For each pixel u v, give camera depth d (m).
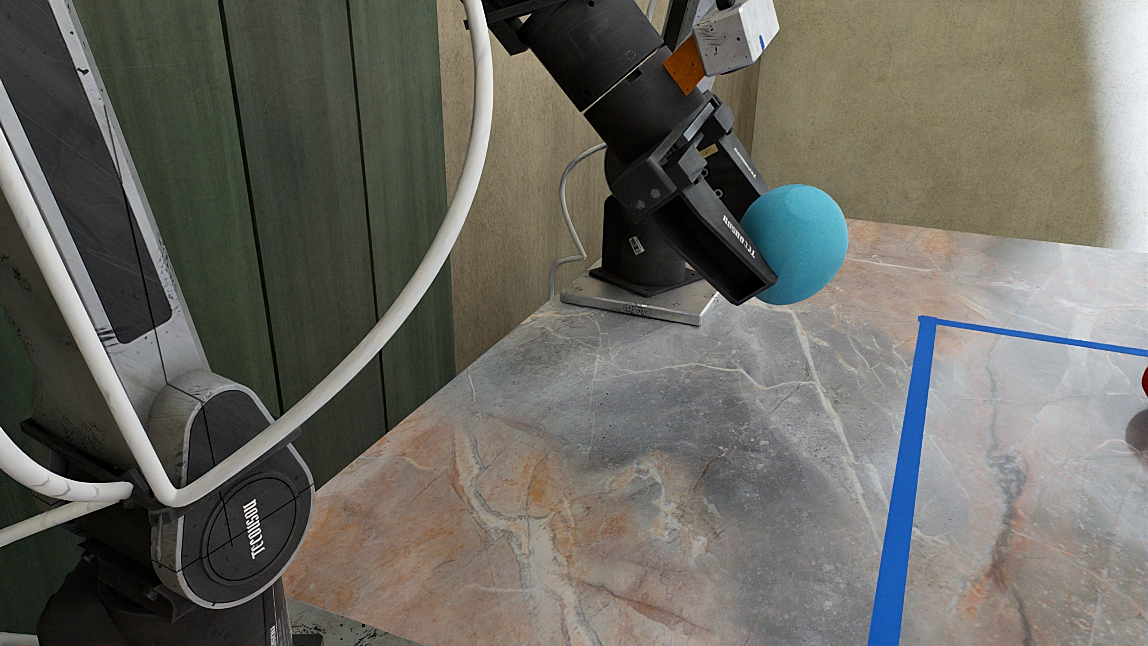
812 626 0.467
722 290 0.448
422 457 0.615
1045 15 2.117
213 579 0.312
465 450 0.624
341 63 0.781
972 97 2.244
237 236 0.702
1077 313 0.869
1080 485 0.593
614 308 0.859
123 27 0.578
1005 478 0.599
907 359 0.769
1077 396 0.709
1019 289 0.928
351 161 0.818
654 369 0.746
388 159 0.871
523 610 0.475
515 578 0.499
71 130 0.255
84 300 0.270
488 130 0.259
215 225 0.679
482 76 0.260
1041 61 2.154
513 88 1.099
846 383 0.725
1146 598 0.492
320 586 0.492
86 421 0.307
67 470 0.339
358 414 0.900
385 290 0.906
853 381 0.729
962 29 2.198
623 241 0.886
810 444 0.636
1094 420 0.674
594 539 0.532
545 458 0.615
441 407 0.681
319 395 0.265
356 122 0.815
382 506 0.561
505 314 1.191
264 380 0.760
